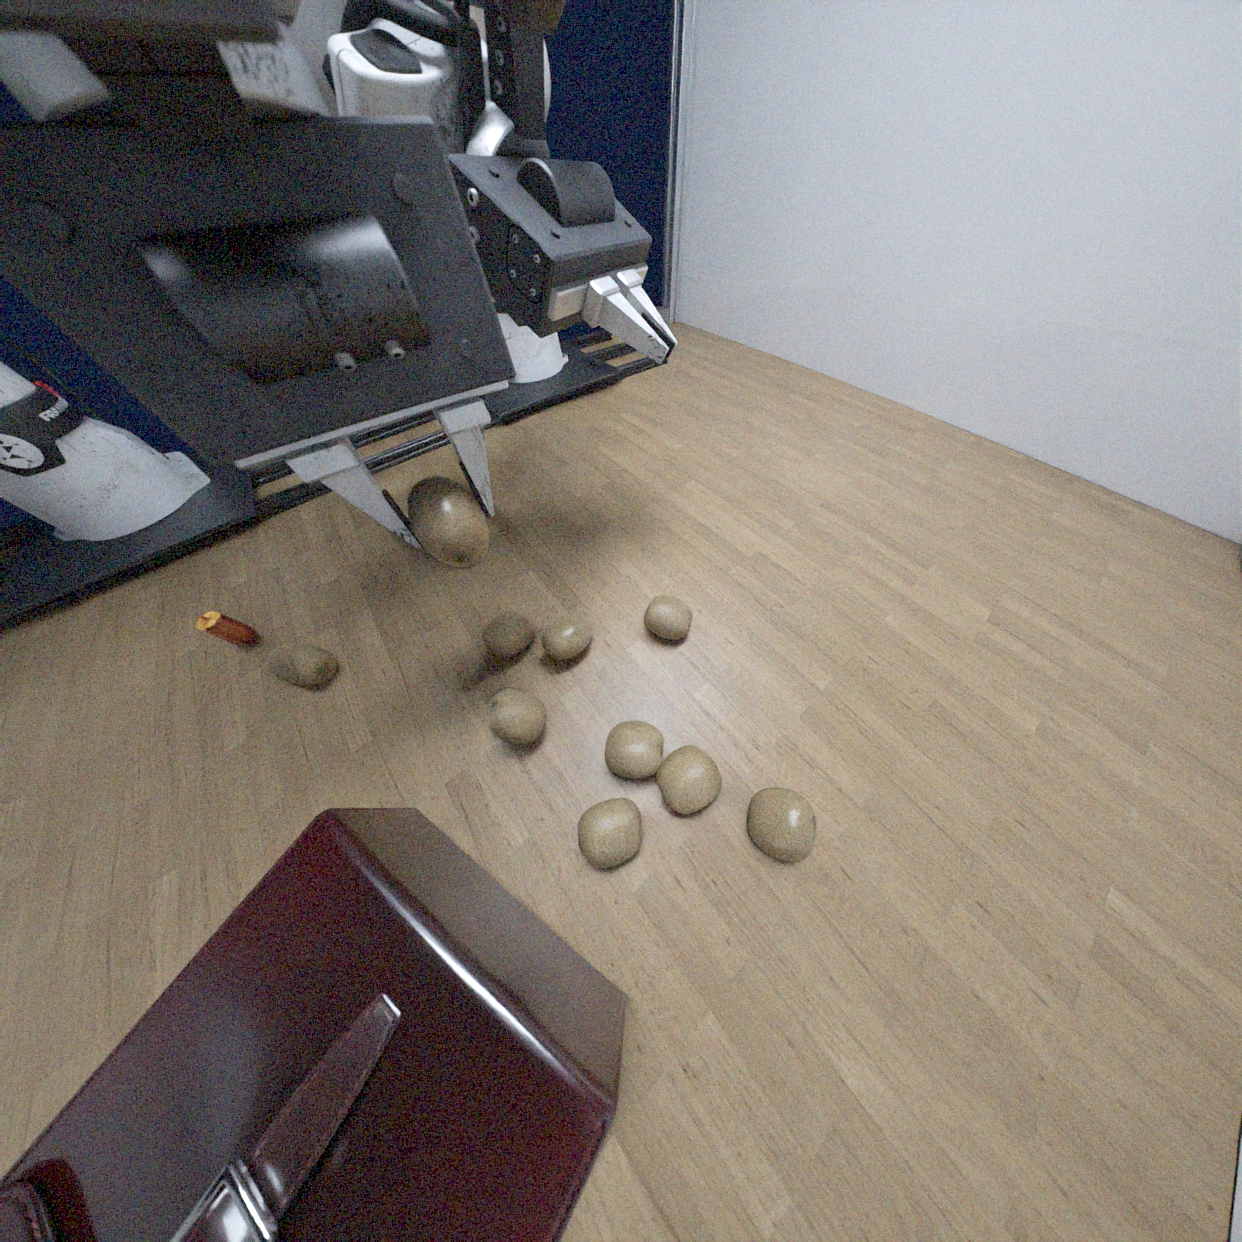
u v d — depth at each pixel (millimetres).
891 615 347
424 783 263
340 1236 99
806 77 465
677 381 666
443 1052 122
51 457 332
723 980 198
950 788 255
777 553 397
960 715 287
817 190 530
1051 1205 148
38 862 229
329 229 88
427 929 144
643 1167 159
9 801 252
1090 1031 180
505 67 146
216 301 82
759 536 413
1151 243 344
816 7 421
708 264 736
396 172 93
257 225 84
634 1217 150
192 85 62
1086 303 398
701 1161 160
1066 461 487
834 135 479
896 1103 169
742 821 247
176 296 78
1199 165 303
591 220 186
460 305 120
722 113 562
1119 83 309
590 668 318
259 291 85
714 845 239
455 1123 112
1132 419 419
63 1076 173
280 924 144
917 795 253
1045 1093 168
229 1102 115
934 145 417
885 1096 170
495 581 378
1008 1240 143
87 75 60
